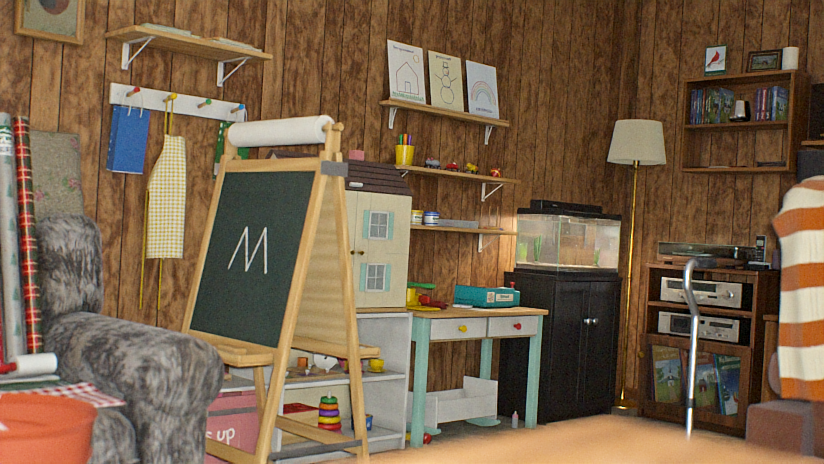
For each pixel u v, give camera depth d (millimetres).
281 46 3611
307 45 3699
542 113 4776
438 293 4292
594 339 4579
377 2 3950
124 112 3083
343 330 2740
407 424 4042
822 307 2062
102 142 3115
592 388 4586
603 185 5190
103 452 2103
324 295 2781
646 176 5264
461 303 4239
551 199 4861
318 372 3530
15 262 2545
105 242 3138
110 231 3149
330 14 3774
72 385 2320
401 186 3702
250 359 2499
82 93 3059
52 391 2260
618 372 5346
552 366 4334
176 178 3193
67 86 3022
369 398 3845
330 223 2706
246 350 2571
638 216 5292
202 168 3388
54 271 2691
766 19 4785
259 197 2804
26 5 2906
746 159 4833
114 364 2318
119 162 3104
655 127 4932
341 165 2638
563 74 4887
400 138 3966
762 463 605
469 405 4071
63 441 1692
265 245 2721
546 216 4709
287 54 3632
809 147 4596
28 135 2670
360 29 3890
